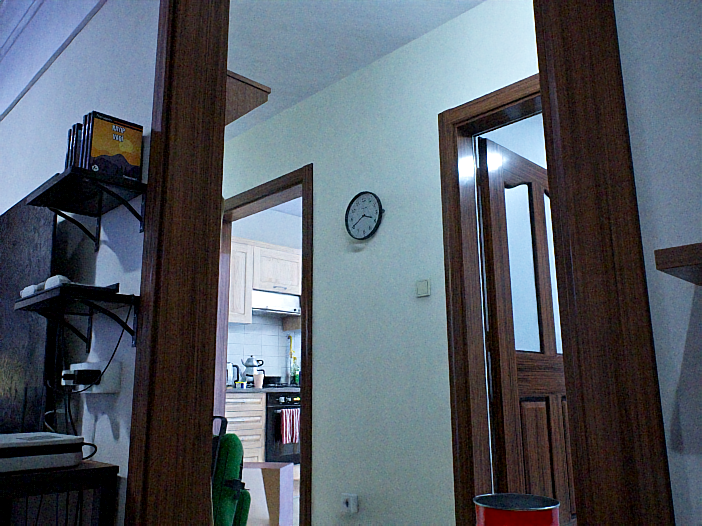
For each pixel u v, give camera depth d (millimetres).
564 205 690
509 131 3404
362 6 2777
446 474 2528
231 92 1856
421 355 2717
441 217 2749
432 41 2952
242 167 4069
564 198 691
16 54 2791
